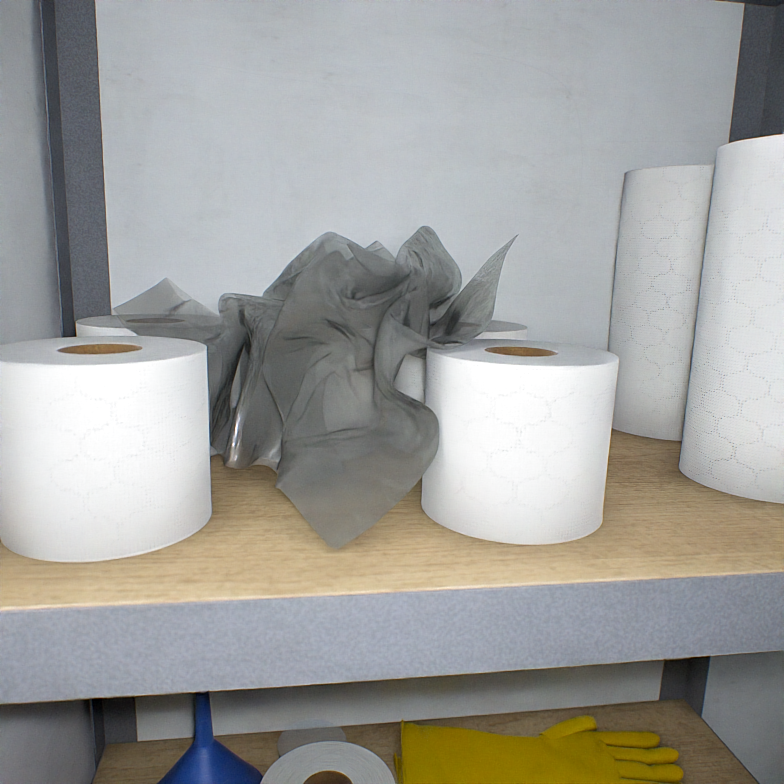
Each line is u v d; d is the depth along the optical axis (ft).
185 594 0.968
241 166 2.002
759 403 1.391
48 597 0.947
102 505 1.046
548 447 1.135
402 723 2.379
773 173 1.318
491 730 2.432
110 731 2.307
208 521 1.232
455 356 1.183
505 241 2.169
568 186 2.162
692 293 1.796
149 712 2.328
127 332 1.465
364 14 1.964
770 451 1.394
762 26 2.134
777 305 1.345
